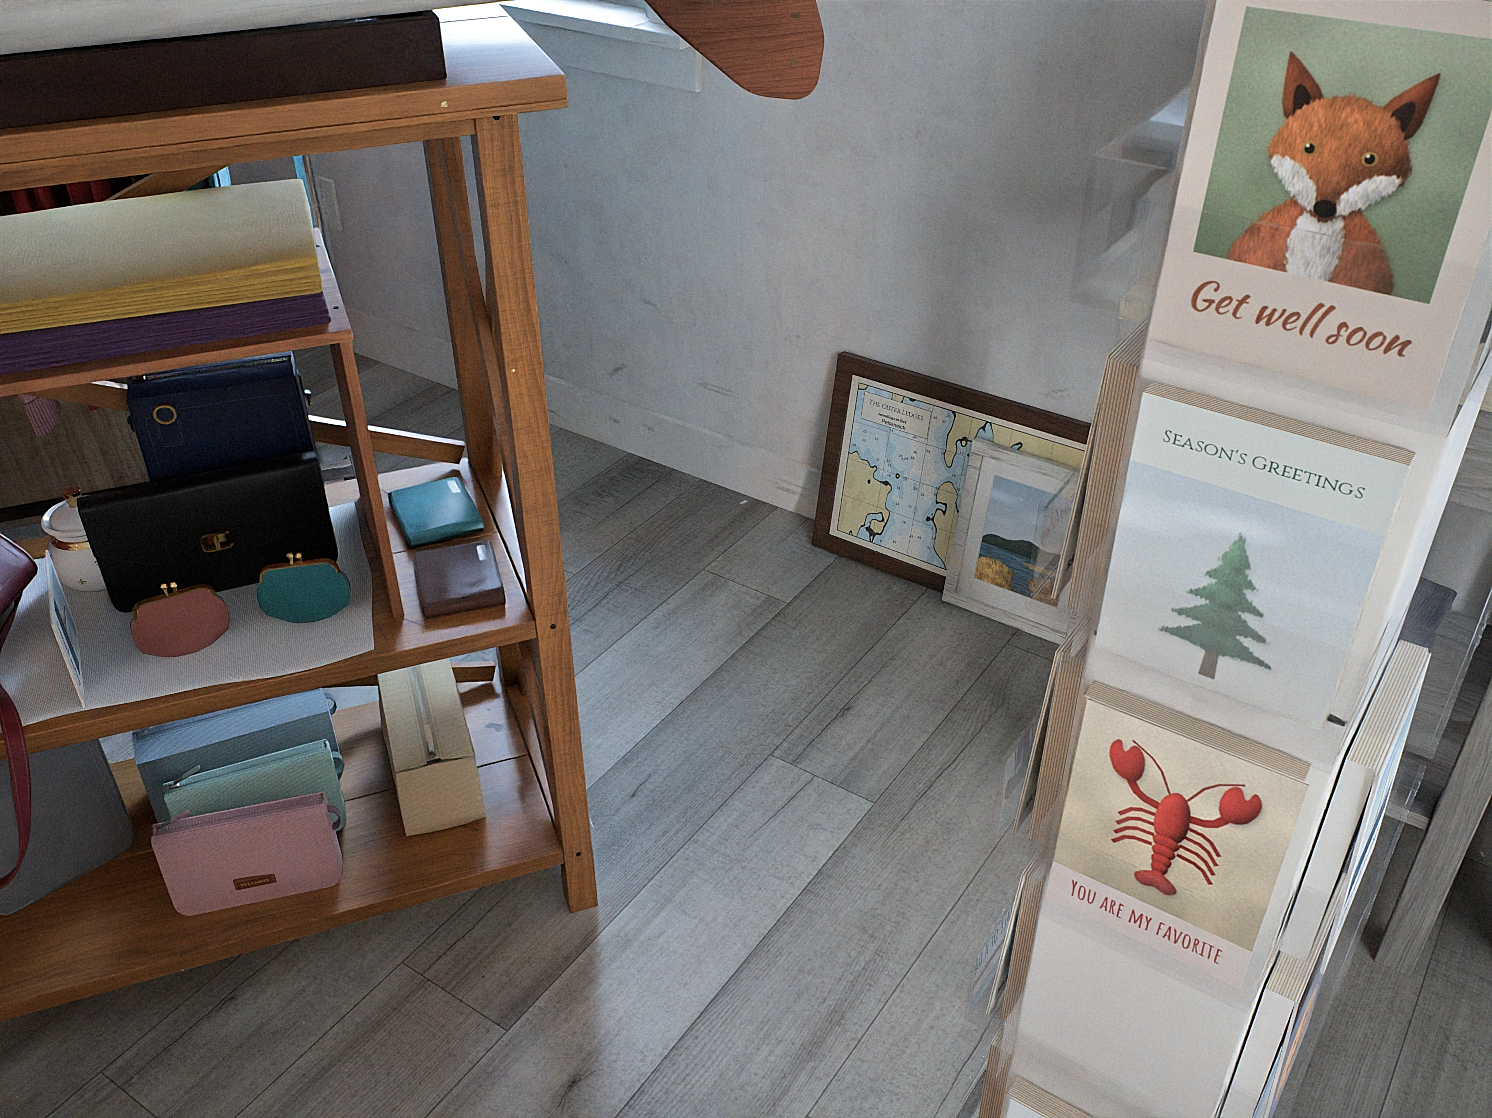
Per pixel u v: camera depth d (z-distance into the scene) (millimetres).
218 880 1605
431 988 1681
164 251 1280
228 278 1252
